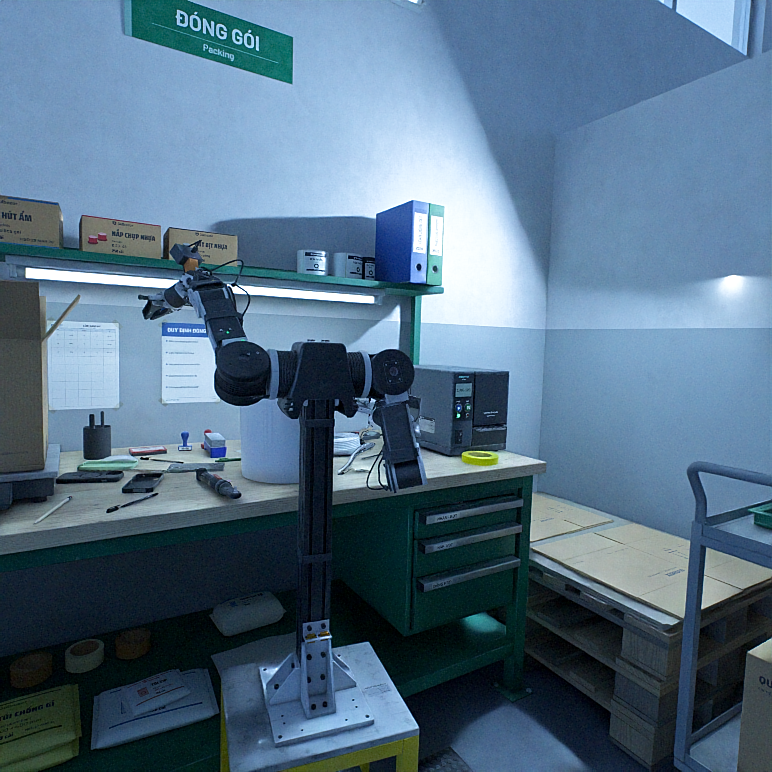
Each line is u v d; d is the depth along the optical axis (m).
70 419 1.770
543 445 2.951
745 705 1.291
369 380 1.078
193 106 1.890
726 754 1.364
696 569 1.301
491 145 2.620
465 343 2.636
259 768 0.936
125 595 1.905
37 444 1.225
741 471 1.152
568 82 2.864
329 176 2.184
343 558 1.976
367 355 1.096
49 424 1.740
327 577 1.104
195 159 1.908
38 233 1.475
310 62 2.102
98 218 1.571
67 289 1.736
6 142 1.621
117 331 1.822
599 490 2.642
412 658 1.739
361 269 2.077
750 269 2.044
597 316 2.638
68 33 1.681
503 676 1.905
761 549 1.178
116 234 1.601
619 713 1.627
